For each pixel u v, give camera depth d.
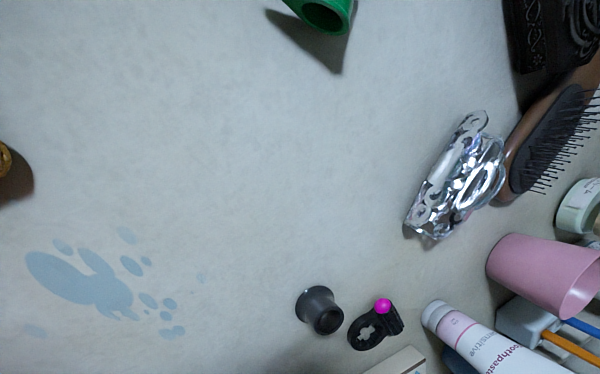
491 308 0.380
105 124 0.129
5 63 0.108
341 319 0.217
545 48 0.192
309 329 0.246
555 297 0.260
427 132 0.208
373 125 0.187
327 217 0.203
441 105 0.203
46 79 0.115
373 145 0.193
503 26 0.196
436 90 0.196
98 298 0.160
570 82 0.227
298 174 0.179
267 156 0.166
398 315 0.266
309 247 0.208
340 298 0.245
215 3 0.127
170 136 0.141
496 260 0.309
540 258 0.273
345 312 0.256
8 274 0.138
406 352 0.320
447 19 0.177
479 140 0.190
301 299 0.220
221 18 0.130
